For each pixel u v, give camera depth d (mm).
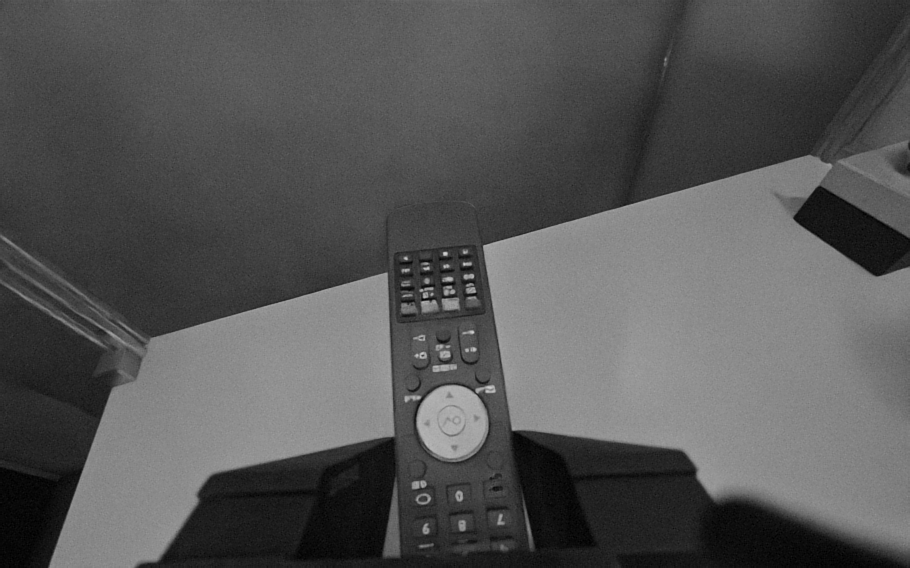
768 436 199
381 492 130
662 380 225
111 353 262
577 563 57
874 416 200
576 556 58
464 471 150
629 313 258
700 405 213
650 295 266
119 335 260
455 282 185
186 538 69
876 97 292
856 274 258
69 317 240
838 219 267
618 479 74
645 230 308
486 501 145
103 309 254
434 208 207
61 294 226
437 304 182
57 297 224
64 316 238
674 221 311
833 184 264
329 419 232
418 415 159
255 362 265
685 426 207
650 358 235
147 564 61
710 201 322
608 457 77
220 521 72
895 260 242
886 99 296
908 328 229
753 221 301
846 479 183
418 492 145
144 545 198
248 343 277
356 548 98
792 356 226
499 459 149
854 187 252
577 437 115
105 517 209
